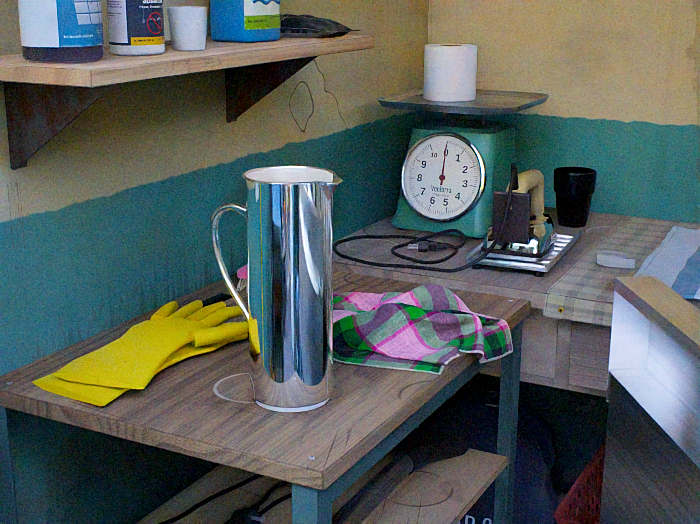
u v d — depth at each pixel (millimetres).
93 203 1350
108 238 1385
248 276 1126
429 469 1562
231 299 1530
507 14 2114
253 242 1102
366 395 1188
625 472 1150
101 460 1432
